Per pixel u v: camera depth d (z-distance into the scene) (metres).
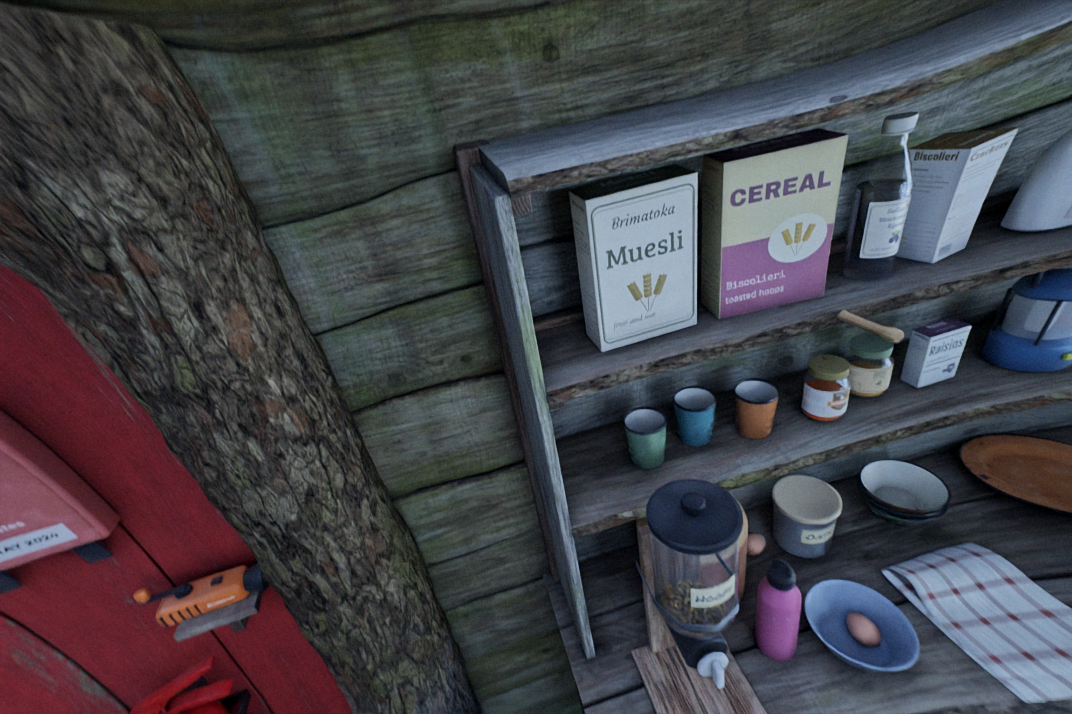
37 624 0.977
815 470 1.301
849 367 0.935
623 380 0.744
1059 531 1.188
